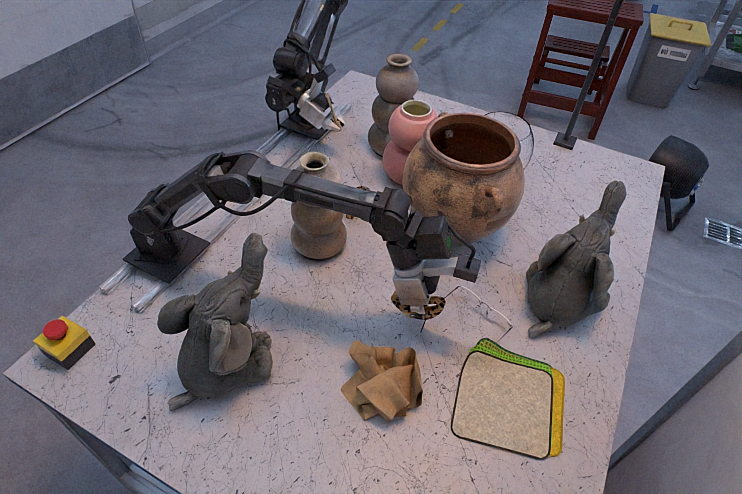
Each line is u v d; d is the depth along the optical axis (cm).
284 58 128.5
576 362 102.7
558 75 304.0
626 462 128.1
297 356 101.2
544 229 128.8
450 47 360.1
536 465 88.3
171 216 107.1
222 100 301.4
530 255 122.5
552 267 103.4
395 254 91.6
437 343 104.6
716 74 349.6
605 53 292.2
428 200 108.0
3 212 230.7
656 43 289.6
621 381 100.2
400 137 124.4
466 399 95.4
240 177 87.0
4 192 239.8
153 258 113.1
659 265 224.3
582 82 301.9
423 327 107.1
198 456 87.1
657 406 178.1
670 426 110.2
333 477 85.7
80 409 91.9
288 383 97.1
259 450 88.3
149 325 104.7
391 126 125.7
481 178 103.6
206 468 85.8
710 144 290.6
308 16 131.4
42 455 158.3
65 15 264.3
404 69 129.3
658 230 239.7
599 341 106.4
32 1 246.9
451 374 99.8
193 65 328.5
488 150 123.6
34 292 200.9
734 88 337.1
